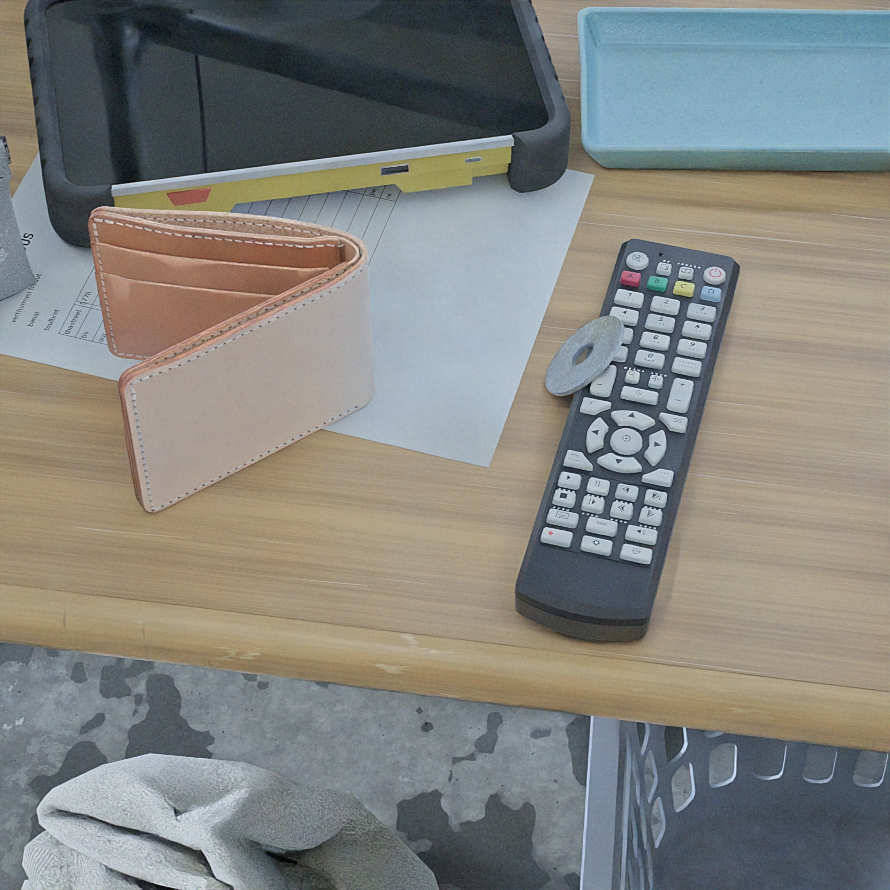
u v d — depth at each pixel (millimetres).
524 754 1715
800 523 892
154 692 1748
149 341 930
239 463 903
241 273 889
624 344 926
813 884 1644
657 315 934
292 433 910
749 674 849
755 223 990
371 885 1560
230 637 863
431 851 1665
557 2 1078
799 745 1626
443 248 981
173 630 865
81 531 889
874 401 929
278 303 853
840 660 853
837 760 1634
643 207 996
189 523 892
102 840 1583
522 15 1018
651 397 904
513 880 1650
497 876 1652
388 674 860
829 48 1050
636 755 1508
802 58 1046
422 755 1714
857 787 1652
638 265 954
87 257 978
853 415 925
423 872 1584
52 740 1722
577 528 862
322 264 882
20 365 941
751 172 1009
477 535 888
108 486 903
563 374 925
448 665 855
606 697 852
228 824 1509
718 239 984
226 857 1482
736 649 856
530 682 853
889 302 962
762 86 1036
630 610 838
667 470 879
